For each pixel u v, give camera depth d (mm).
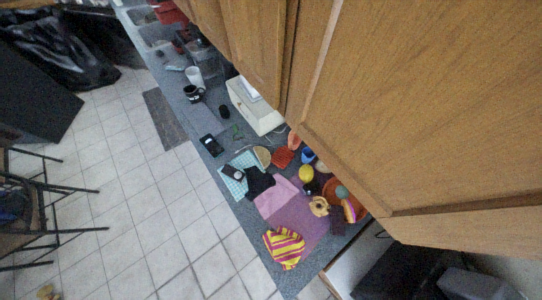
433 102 172
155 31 1446
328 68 260
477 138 159
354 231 712
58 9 1760
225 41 542
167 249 1437
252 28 374
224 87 1086
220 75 1138
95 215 1544
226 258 1419
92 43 2002
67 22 1757
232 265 1398
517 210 158
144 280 1334
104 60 2145
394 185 278
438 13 137
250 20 364
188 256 1418
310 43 253
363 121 259
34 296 1270
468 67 139
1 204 937
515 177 152
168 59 1200
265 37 340
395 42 171
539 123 125
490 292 370
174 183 1705
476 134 158
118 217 1542
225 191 774
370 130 257
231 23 428
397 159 245
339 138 330
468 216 198
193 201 1628
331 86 274
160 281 1334
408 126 206
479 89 141
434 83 163
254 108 793
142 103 2181
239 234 1507
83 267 1362
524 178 147
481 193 181
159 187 1681
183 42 1005
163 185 1692
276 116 848
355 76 229
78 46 1882
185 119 958
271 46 340
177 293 1303
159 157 1833
